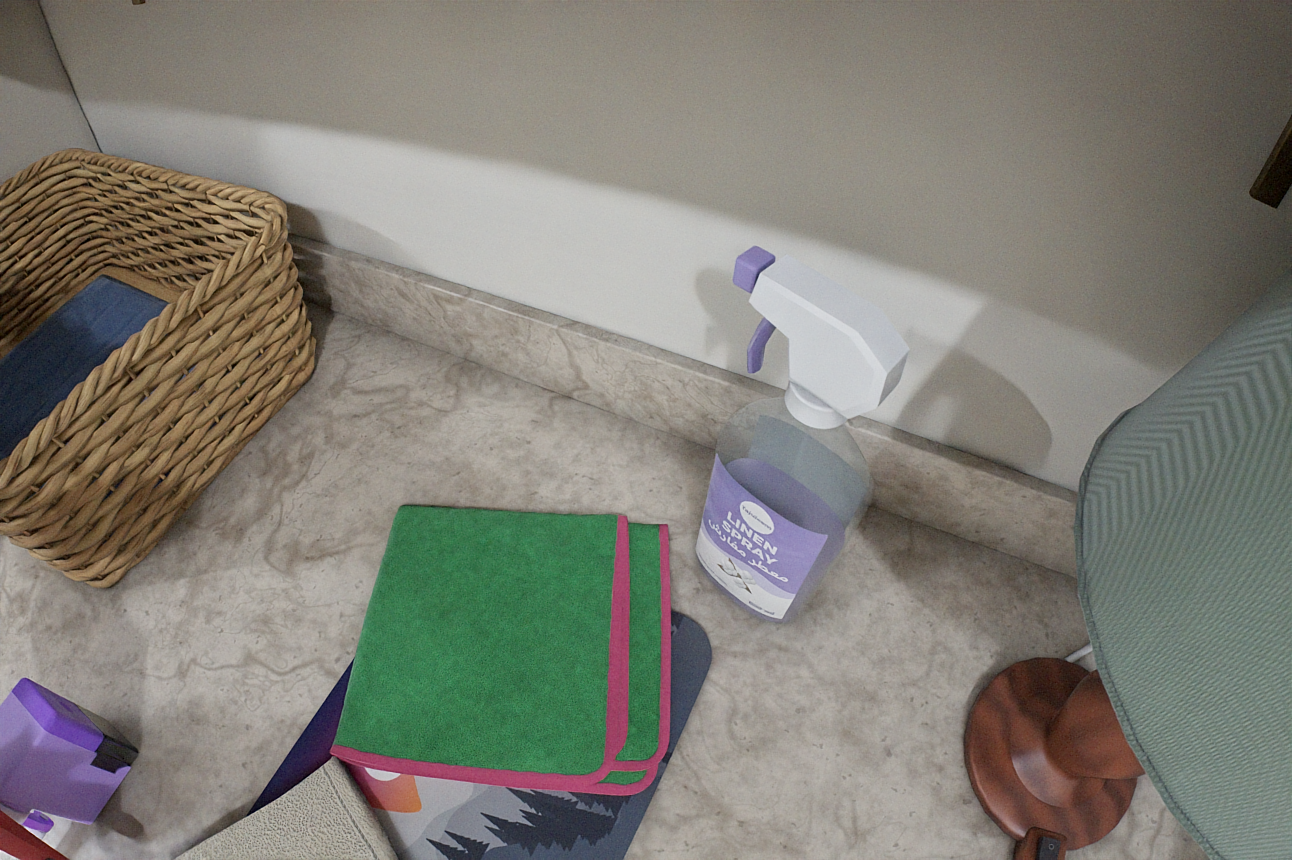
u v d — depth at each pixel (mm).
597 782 353
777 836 334
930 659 404
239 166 572
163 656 396
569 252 470
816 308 265
